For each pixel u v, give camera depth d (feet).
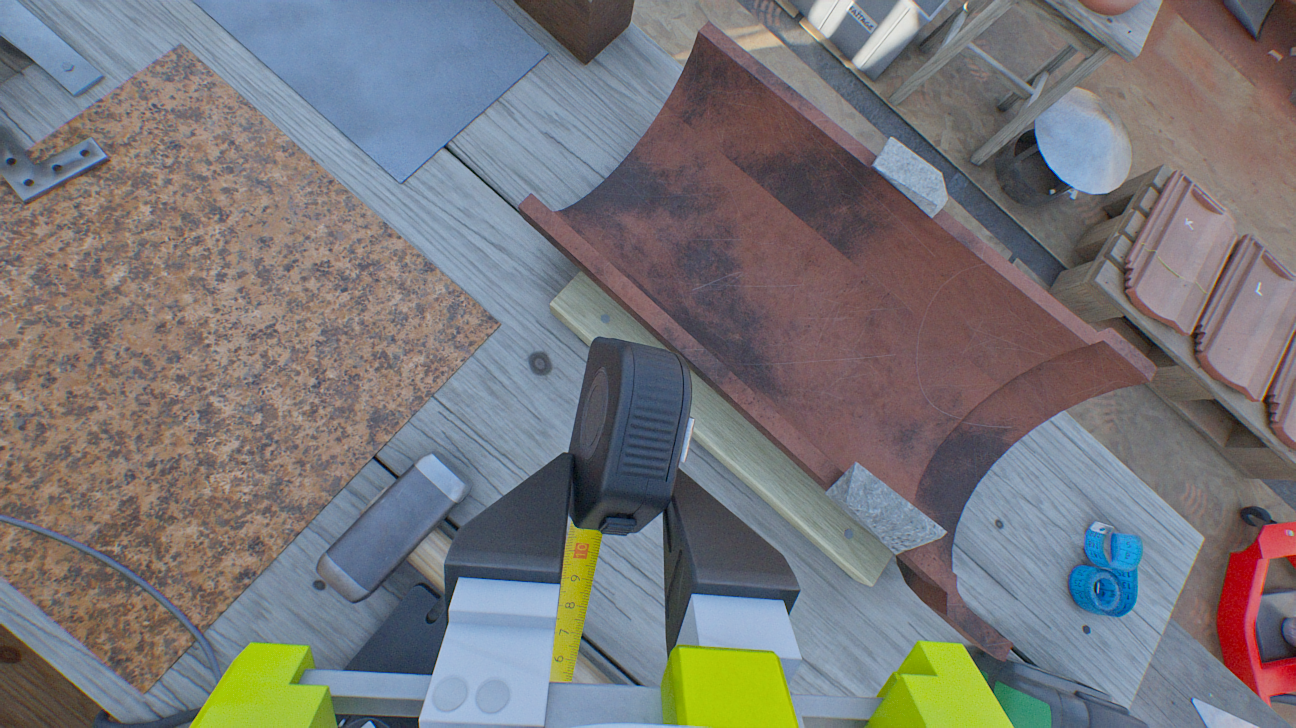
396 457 1.255
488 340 1.340
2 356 1.141
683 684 0.312
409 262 1.333
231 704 0.322
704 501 0.502
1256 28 6.374
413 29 1.439
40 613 1.082
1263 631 4.765
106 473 1.140
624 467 0.450
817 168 1.309
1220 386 4.704
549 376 1.353
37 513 1.106
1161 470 5.007
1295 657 4.690
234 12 1.357
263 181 1.301
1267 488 5.204
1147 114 5.770
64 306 1.178
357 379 1.264
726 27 4.947
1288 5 6.586
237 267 1.257
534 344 1.360
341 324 1.279
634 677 1.271
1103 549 1.568
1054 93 4.335
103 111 1.261
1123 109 5.715
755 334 1.403
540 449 1.319
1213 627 4.820
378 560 1.089
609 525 0.477
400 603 1.177
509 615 0.353
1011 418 1.446
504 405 1.321
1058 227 5.274
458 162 1.404
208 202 1.270
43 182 1.199
